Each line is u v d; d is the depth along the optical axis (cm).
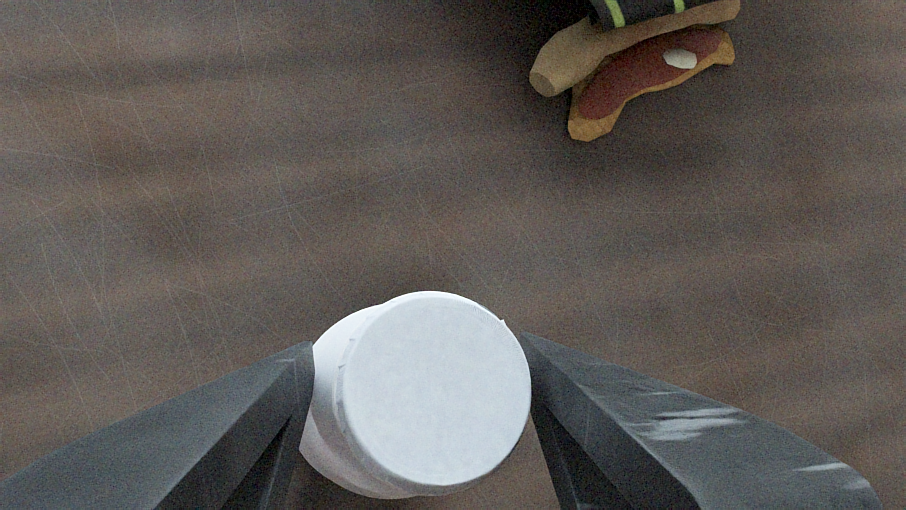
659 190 27.1
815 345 27.6
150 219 21.4
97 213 21.0
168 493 7.5
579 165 26.3
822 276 28.5
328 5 24.9
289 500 20.7
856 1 33.0
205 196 22.1
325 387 13.7
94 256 20.7
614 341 25.0
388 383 12.0
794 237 28.5
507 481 22.7
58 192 20.8
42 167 20.9
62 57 21.8
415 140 24.6
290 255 22.4
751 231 28.0
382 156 24.1
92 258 20.7
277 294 22.0
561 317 24.7
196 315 21.2
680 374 25.5
